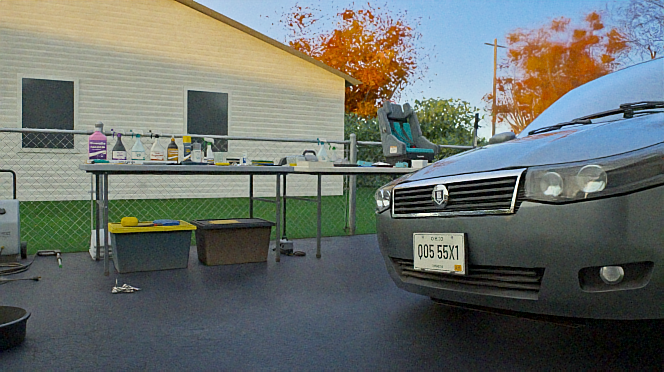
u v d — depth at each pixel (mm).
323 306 2766
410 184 2330
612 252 1595
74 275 3377
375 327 2417
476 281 2017
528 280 1806
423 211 2469
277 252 3998
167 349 2076
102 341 2144
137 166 3423
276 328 2379
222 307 2709
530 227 1746
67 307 2629
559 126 2840
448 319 2556
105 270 3375
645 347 2147
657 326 2438
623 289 1606
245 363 1950
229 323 2439
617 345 2176
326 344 2177
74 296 2849
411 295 3027
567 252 1665
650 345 2171
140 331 2289
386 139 4963
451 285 2155
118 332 2266
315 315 2597
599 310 1670
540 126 3494
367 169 4373
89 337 2188
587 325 1847
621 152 1652
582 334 2326
